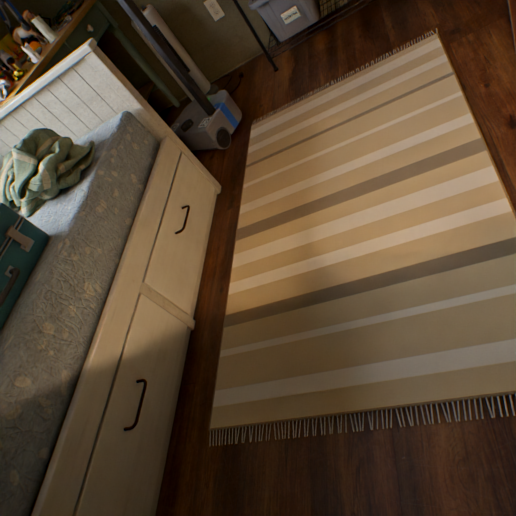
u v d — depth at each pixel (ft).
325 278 4.154
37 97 5.182
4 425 2.891
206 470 3.662
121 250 4.313
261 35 8.123
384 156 4.706
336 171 5.006
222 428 3.799
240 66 8.595
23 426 2.993
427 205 3.994
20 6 7.994
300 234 4.714
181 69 6.128
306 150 5.589
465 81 4.725
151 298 4.340
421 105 4.863
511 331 2.966
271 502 3.203
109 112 5.282
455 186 3.945
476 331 3.093
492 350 2.961
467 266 3.423
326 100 6.035
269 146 6.153
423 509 2.665
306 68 6.979
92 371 3.489
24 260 3.695
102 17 7.698
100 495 3.230
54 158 4.359
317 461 3.193
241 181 6.054
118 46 8.475
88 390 3.407
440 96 4.776
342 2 7.570
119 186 4.549
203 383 4.251
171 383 4.220
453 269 3.474
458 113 4.470
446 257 3.572
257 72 7.962
